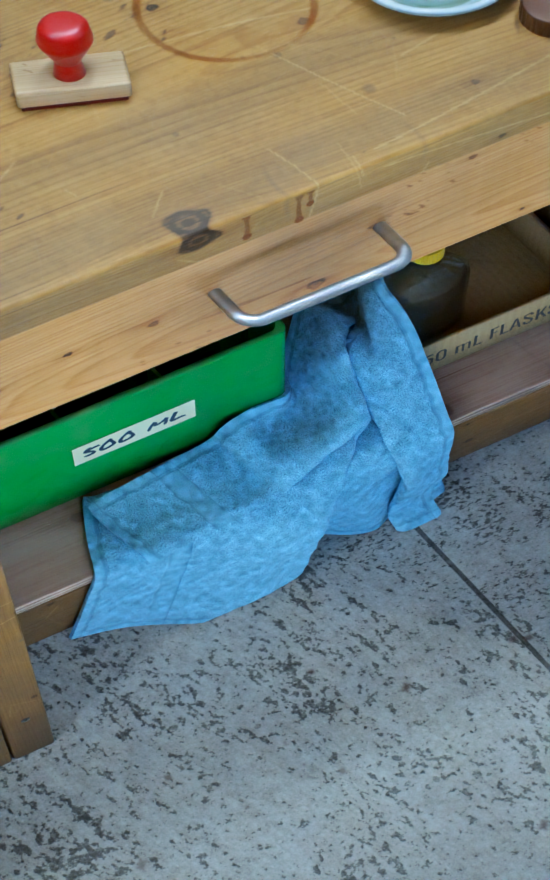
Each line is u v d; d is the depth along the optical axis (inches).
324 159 53.83
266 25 56.02
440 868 80.51
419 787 82.11
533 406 86.17
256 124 54.39
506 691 84.10
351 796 81.93
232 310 56.20
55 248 52.48
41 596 79.78
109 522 80.74
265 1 56.43
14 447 75.76
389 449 82.70
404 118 54.48
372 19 56.12
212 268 55.56
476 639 85.22
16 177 53.56
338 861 80.65
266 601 86.06
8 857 80.73
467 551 87.18
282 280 57.89
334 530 87.14
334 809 81.67
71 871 80.46
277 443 81.62
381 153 53.93
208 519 80.84
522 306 83.47
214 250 53.83
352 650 84.98
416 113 54.56
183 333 57.85
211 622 85.60
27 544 80.86
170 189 53.37
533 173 59.33
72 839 81.09
